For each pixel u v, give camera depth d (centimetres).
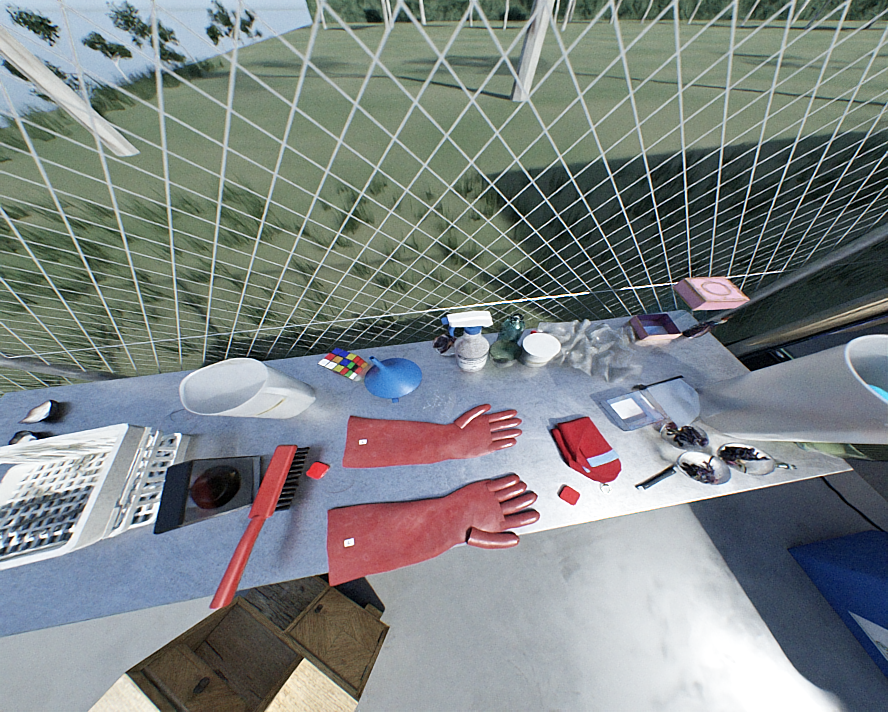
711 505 115.9
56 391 61.2
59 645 91.0
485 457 52.0
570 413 57.5
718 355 66.9
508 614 95.3
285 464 46.1
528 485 49.0
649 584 100.2
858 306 76.0
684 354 67.1
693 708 82.5
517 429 54.6
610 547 107.0
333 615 84.7
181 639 60.8
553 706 82.8
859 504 115.9
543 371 64.1
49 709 82.8
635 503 47.1
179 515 34.6
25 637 92.2
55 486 48.7
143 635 92.4
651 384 61.1
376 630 86.5
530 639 91.6
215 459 42.7
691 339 70.1
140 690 50.2
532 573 102.2
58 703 83.5
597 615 95.1
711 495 47.9
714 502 116.6
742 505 115.8
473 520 44.8
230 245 239.1
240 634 71.3
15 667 88.0
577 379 62.7
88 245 231.0
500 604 96.9
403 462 50.7
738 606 96.4
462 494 47.3
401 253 225.4
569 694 84.3
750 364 152.6
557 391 60.8
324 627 79.3
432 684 85.6
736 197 283.4
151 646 90.8
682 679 86.1
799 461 51.4
